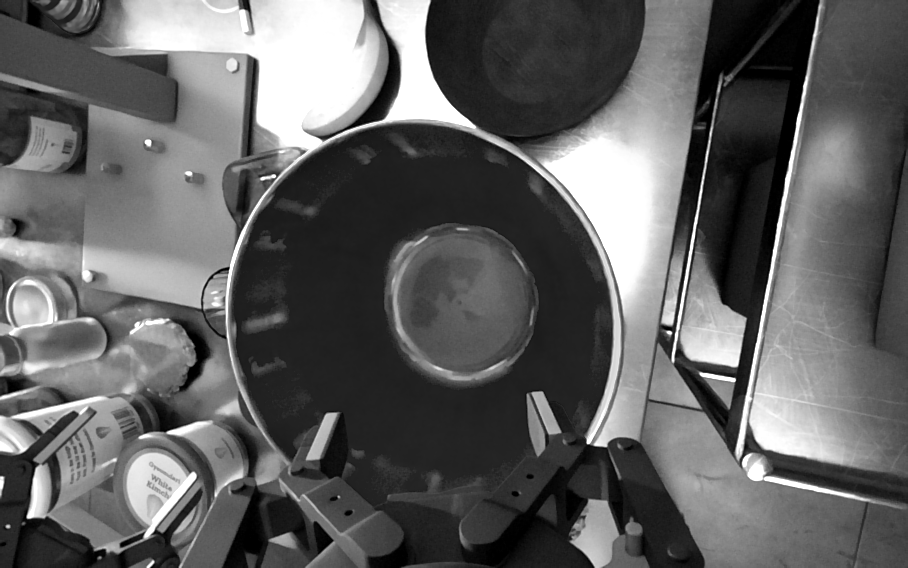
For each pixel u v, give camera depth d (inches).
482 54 17.52
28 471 11.33
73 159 21.99
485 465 14.72
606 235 16.98
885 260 15.99
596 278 12.69
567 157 17.12
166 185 20.88
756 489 48.05
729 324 29.71
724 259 29.52
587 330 14.16
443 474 14.87
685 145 16.15
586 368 13.79
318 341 16.80
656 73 16.21
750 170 27.98
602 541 17.80
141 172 21.15
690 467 49.44
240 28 19.97
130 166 21.28
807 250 16.53
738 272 27.09
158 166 20.91
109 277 22.02
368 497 13.90
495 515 5.11
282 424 14.51
